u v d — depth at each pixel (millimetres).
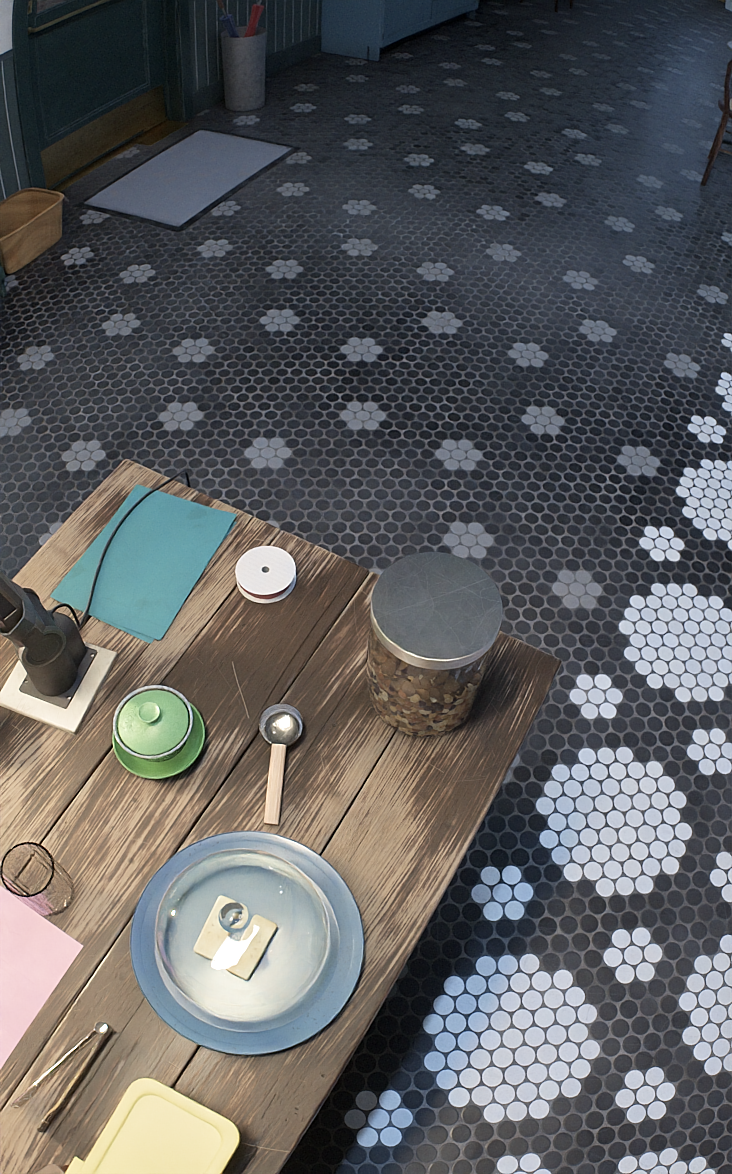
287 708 1102
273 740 1094
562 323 2890
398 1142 1475
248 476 2419
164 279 2962
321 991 913
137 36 3249
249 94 3791
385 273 3012
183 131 3728
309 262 3039
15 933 932
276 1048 866
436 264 3061
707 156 3895
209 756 1080
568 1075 1558
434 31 4830
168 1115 766
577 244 3208
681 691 2078
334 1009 895
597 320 2914
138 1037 875
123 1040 872
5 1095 814
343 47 4388
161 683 1142
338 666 1161
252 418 2552
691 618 2204
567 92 4247
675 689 2080
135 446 2474
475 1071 1564
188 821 1029
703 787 1932
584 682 2084
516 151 3685
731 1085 1527
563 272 3080
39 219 2943
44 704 1097
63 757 1067
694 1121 1484
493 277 3030
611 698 2061
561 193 3458
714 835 1863
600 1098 1527
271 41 4012
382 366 2708
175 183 3384
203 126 3760
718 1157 1426
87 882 976
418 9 4386
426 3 4420
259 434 2514
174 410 2564
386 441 2516
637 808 1900
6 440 2481
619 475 2482
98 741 1083
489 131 3807
